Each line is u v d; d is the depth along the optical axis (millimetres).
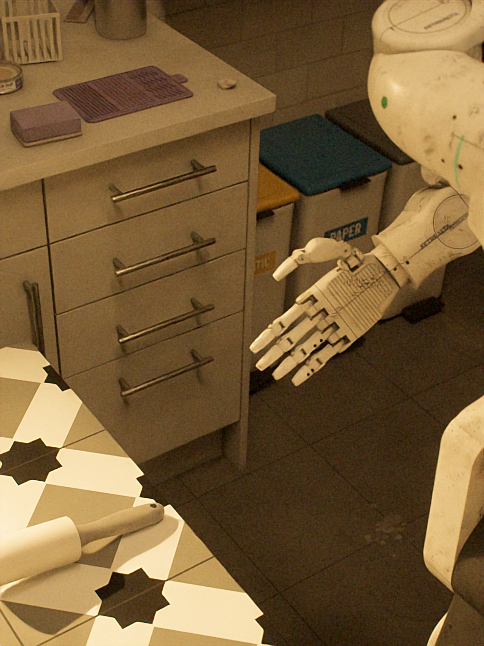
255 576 2180
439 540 1100
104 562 1265
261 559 2215
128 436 2144
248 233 2042
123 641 1180
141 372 2071
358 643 2061
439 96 868
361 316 1242
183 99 1828
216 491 2361
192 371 2153
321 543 2253
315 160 2509
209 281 2049
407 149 911
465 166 851
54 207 1758
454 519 1065
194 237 1951
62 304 1872
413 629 2090
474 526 1081
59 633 1186
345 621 2100
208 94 1845
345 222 2541
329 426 2534
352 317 1241
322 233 2515
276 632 1195
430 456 2465
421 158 901
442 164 878
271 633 1194
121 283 1925
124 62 1937
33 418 1455
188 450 2378
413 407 2595
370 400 2610
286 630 2080
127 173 1806
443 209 1207
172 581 1246
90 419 1457
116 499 1344
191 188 1904
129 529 1282
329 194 2455
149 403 2129
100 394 2039
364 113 2705
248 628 1198
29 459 1394
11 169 1628
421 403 2607
